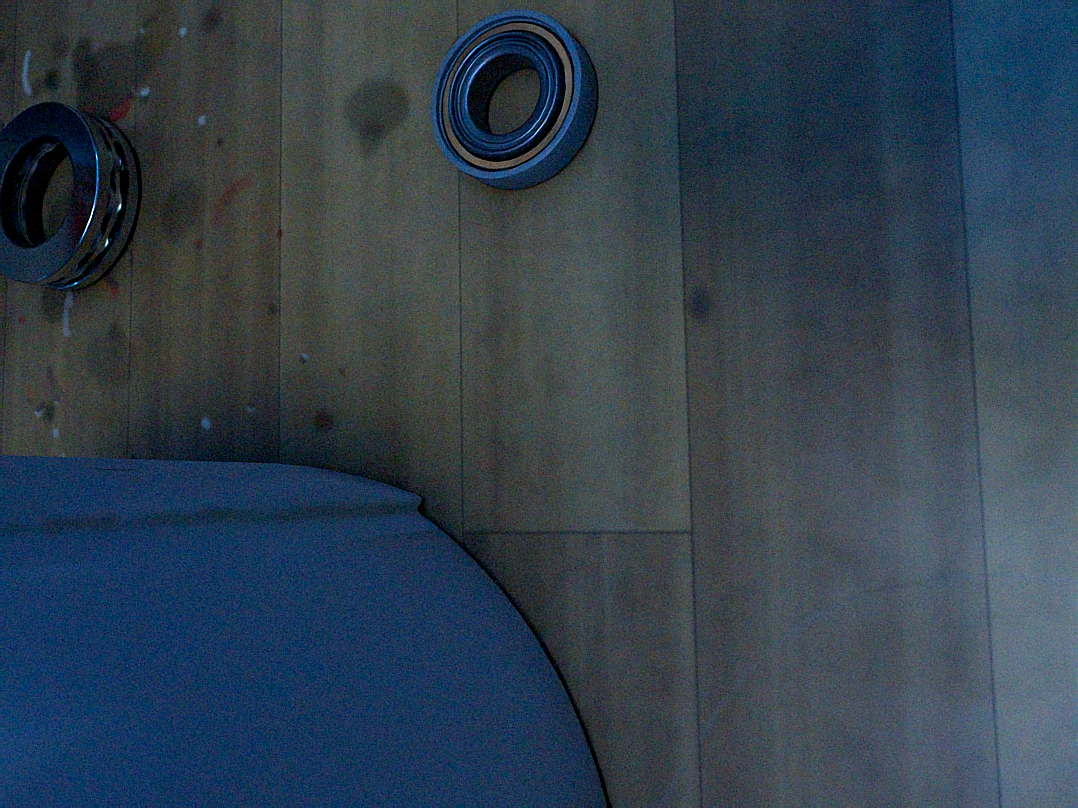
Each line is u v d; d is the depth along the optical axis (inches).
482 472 6.89
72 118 8.44
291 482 6.28
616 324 6.53
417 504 6.99
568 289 6.71
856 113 5.93
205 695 4.02
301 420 7.65
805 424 5.92
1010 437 5.42
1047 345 5.38
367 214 7.52
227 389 8.02
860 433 5.78
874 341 5.78
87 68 9.10
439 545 6.63
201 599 4.48
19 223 8.95
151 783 3.54
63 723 3.44
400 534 6.43
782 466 5.97
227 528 5.23
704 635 6.10
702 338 6.25
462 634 5.85
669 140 6.46
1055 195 5.42
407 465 7.18
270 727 4.16
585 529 6.51
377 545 6.07
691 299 6.31
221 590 4.63
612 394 6.50
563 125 6.47
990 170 5.57
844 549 5.77
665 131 6.48
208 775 3.75
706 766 6.03
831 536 5.81
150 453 8.35
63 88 9.23
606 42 6.73
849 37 5.99
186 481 5.47
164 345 8.38
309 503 5.87
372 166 7.54
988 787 5.33
